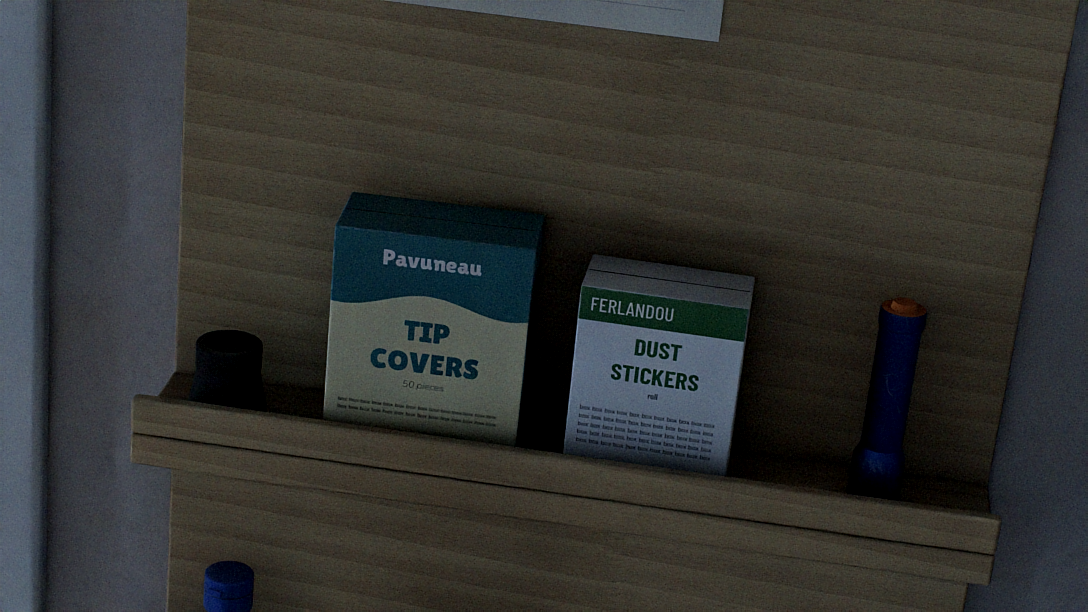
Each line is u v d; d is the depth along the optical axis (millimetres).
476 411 1066
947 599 1131
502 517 1147
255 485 1158
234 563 1150
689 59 1045
